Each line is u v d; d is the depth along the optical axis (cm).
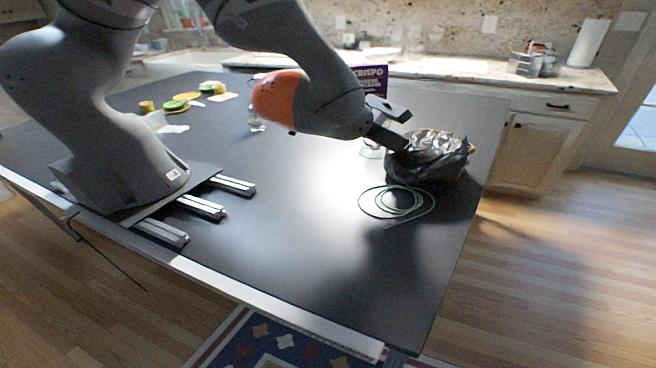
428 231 61.3
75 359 110.7
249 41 40.7
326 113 44.1
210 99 141.0
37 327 122.7
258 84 48.0
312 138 100.3
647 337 107.5
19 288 141.2
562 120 139.0
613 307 120.0
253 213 68.7
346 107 45.0
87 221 68.7
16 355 111.5
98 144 57.6
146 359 111.1
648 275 132.0
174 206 72.0
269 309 47.9
